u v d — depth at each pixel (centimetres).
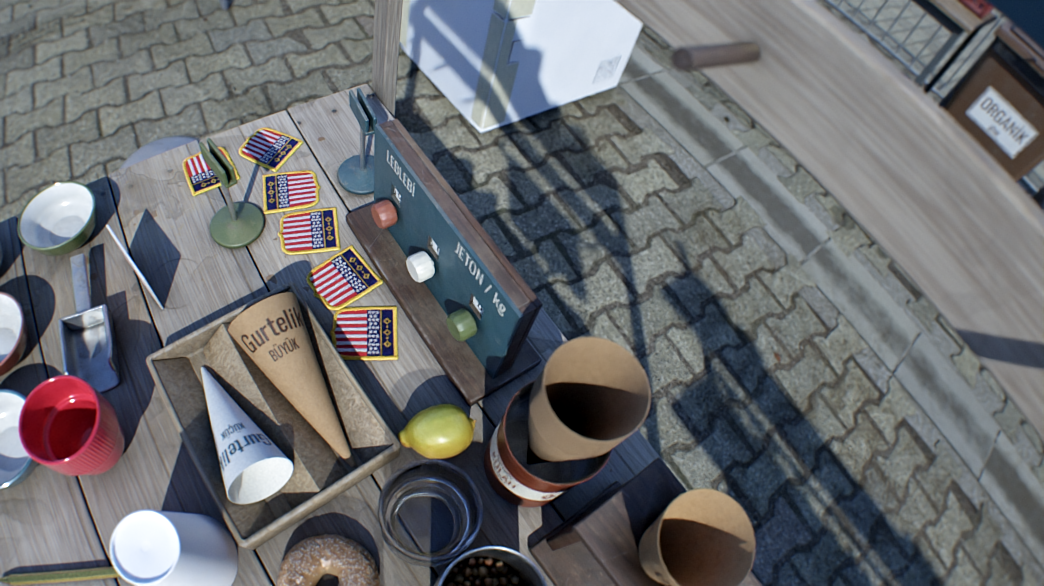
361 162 66.8
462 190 169.2
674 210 184.7
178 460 45.7
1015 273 21.4
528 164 181.1
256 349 47.8
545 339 62.2
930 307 189.6
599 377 41.3
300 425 49.0
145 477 44.0
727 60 26.3
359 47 197.7
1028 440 164.8
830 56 25.2
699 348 155.5
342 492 47.7
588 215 174.5
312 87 180.7
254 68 180.6
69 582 36.8
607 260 166.5
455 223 49.4
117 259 55.1
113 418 40.8
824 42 25.1
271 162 67.2
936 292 25.2
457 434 49.3
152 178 62.0
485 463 51.7
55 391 39.5
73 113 152.5
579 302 155.5
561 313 152.5
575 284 158.7
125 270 54.6
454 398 56.0
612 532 39.4
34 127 145.9
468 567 44.4
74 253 54.0
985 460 155.5
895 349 173.6
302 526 45.6
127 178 61.1
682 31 31.9
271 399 48.8
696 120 217.5
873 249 199.5
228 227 59.6
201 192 62.5
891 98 23.5
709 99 228.1
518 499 48.8
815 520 132.3
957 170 22.1
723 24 29.4
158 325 52.4
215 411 45.9
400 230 60.3
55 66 162.1
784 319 168.9
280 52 187.9
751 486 134.7
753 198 198.6
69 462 35.7
